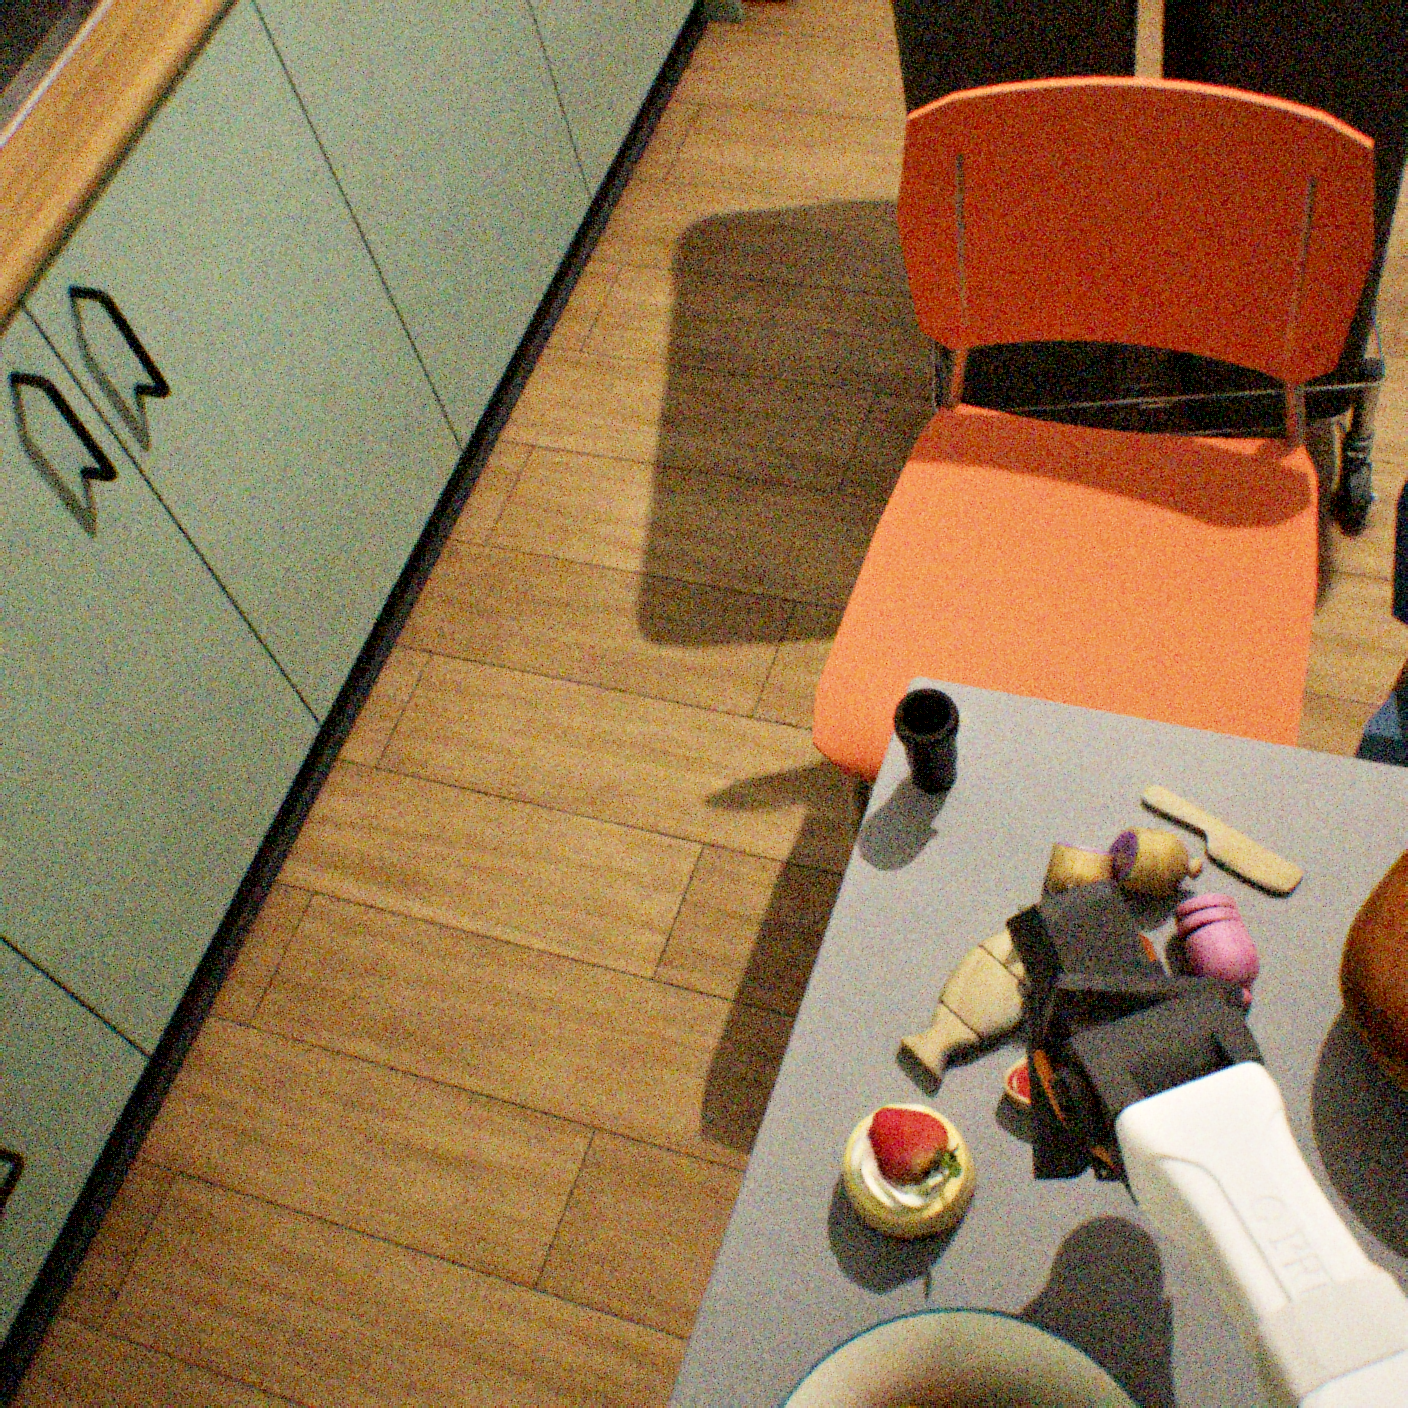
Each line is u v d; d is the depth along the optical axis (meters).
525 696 2.244
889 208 2.602
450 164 2.120
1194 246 1.539
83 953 1.748
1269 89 1.686
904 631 1.636
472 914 2.086
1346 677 2.047
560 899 2.076
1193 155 1.476
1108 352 2.032
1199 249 1.539
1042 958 0.826
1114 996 0.796
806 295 2.536
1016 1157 1.075
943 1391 0.992
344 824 2.188
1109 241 1.565
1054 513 1.693
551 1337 1.803
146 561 1.725
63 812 1.680
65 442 1.587
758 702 2.175
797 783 2.103
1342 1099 1.059
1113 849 1.161
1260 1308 0.621
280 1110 1.994
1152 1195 0.705
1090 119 1.482
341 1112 1.980
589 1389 1.768
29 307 1.514
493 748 2.209
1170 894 1.149
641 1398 1.755
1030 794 1.207
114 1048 1.825
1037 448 1.729
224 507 1.827
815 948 1.983
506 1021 2.003
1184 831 1.172
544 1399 1.771
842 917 1.183
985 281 1.626
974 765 1.227
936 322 1.666
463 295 2.209
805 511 2.323
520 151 2.277
